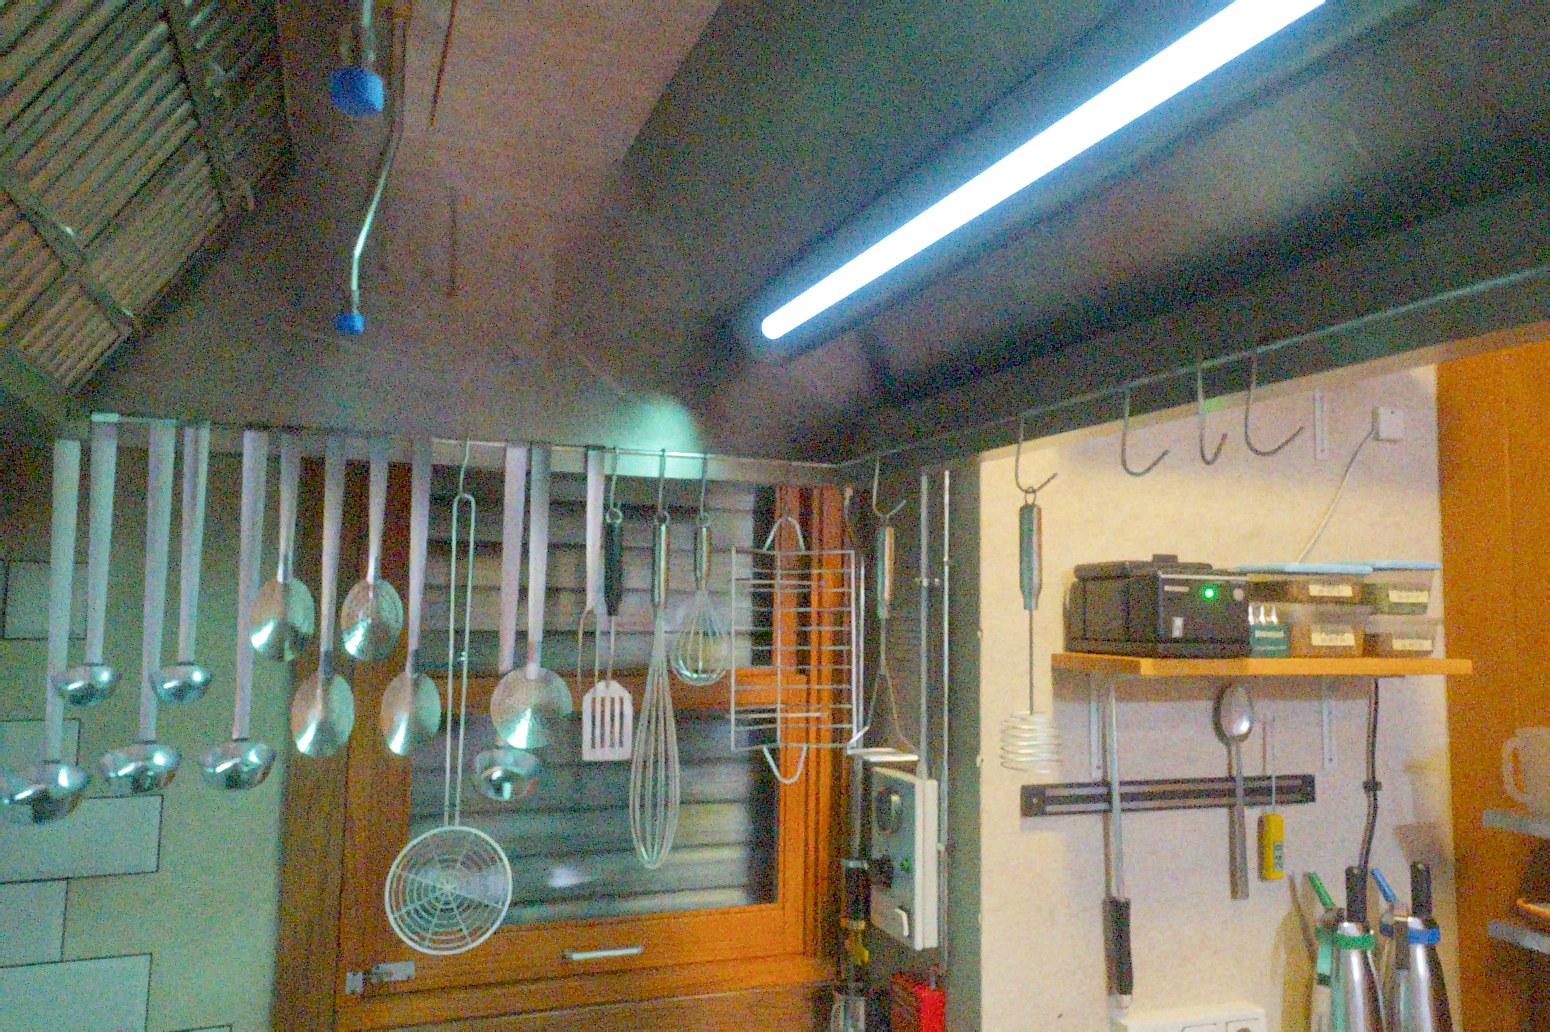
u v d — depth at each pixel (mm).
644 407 1595
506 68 1335
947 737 1676
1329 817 1812
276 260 1446
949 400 1440
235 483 1673
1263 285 954
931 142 1072
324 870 1661
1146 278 1036
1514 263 753
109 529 1325
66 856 1564
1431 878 1873
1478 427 1878
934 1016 1663
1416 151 769
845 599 1971
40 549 1585
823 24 1070
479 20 1228
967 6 923
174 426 1343
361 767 1698
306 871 1653
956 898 1657
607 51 1289
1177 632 1477
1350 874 1687
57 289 1073
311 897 1653
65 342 1191
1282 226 892
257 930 1642
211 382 1411
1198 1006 1697
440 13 1216
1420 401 1941
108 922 1582
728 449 1633
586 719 1502
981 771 1609
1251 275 957
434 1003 1710
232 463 1673
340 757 1679
